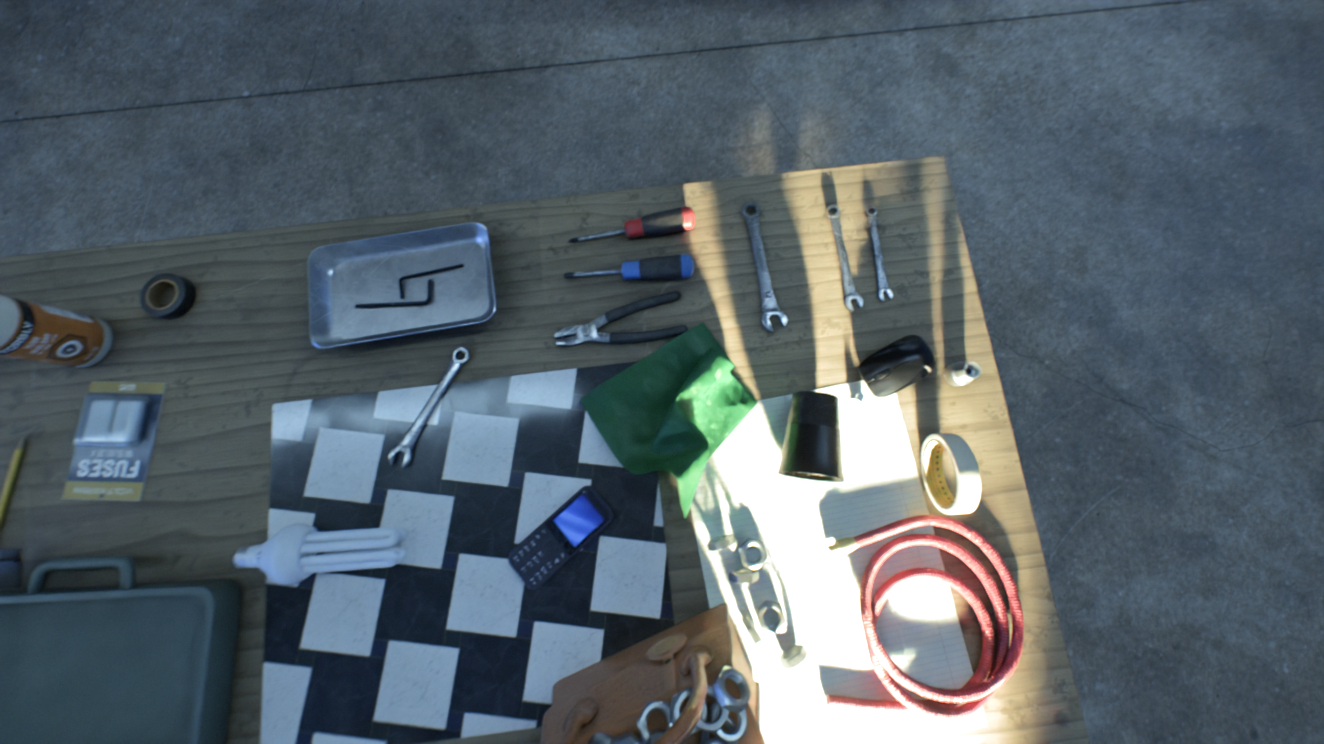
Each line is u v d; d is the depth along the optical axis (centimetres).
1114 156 177.2
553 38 186.2
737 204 80.4
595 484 71.7
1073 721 66.0
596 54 184.9
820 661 67.3
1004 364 162.4
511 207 80.2
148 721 65.1
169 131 178.2
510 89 181.9
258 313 76.7
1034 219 172.4
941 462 71.5
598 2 189.3
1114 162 176.7
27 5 188.5
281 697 66.2
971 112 180.5
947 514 71.1
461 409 73.7
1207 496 154.5
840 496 71.5
